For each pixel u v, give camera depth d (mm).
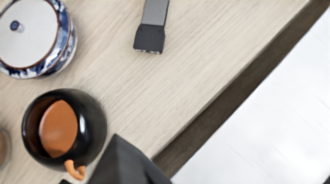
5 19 445
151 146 464
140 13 500
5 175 502
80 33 515
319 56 401
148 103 475
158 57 483
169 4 493
